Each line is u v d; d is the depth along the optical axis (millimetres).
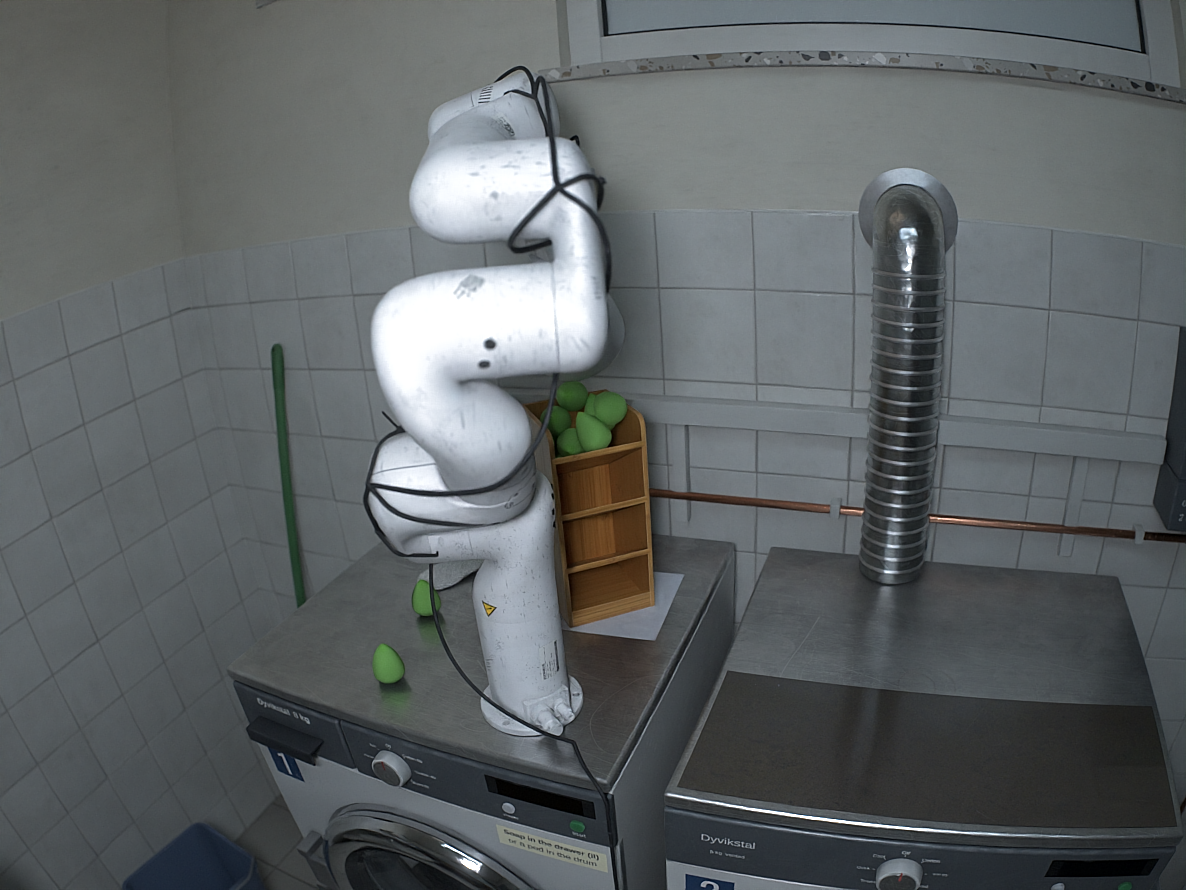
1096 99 856
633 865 926
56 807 1243
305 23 1246
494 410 604
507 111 678
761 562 1351
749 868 784
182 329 1608
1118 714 771
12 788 1135
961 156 978
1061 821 644
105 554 1439
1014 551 1169
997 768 740
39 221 1179
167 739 1598
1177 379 935
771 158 1084
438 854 935
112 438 1444
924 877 704
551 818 863
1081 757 723
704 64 1036
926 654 954
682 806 779
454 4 1143
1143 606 1106
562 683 901
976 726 810
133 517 1515
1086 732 758
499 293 544
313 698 954
